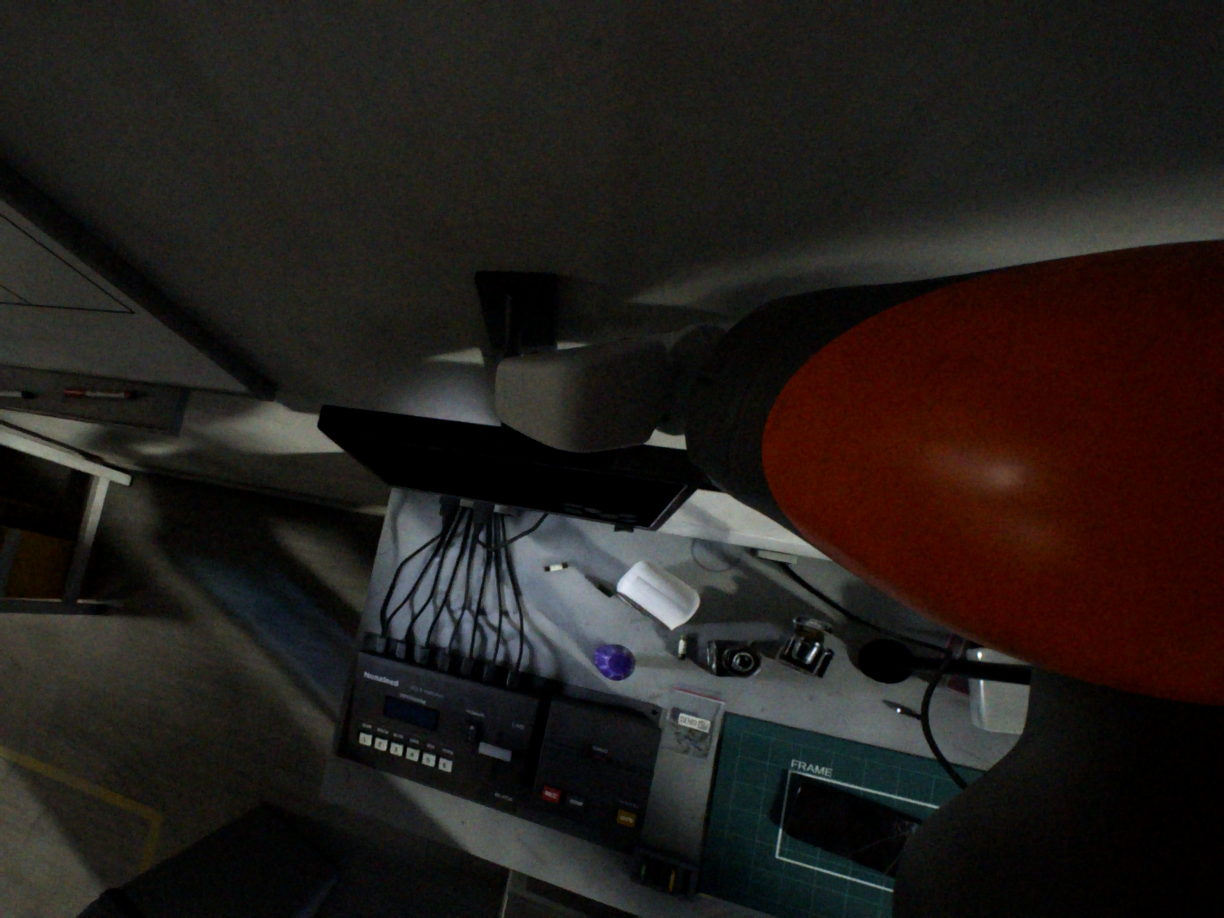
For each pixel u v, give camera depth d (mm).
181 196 373
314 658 1731
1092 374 129
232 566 1857
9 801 1999
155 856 1803
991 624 154
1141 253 144
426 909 1540
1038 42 185
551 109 249
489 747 711
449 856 1541
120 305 538
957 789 651
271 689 1759
